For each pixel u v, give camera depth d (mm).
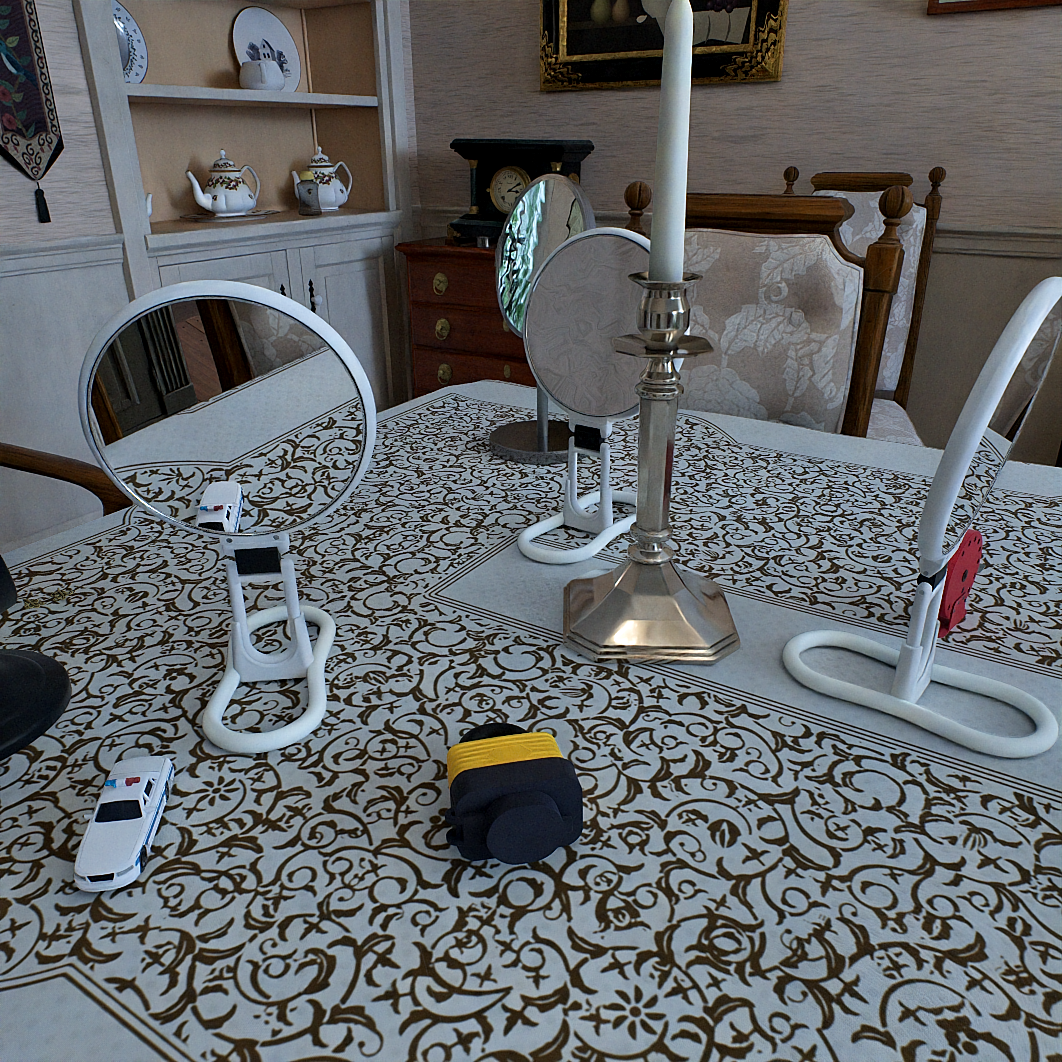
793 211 1087
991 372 404
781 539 774
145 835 428
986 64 2021
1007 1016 351
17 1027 350
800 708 543
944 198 2159
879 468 940
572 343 749
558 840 417
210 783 483
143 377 466
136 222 2116
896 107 2147
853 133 2218
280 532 529
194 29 2512
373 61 2735
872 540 770
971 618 643
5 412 1976
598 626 603
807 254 1065
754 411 1118
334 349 471
